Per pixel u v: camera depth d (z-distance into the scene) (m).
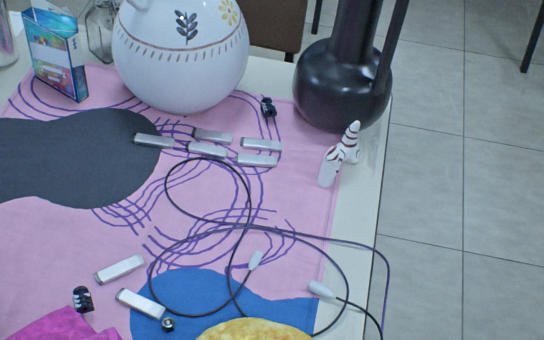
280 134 1.018
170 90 0.933
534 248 1.868
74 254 0.846
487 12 2.645
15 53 1.074
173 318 0.795
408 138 2.129
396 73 2.345
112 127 1.002
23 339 0.735
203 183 0.941
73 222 0.879
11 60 1.071
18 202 0.894
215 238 0.878
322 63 0.963
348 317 0.815
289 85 1.098
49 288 0.811
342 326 0.806
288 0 1.346
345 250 0.882
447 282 1.770
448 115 2.216
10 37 1.049
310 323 0.804
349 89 0.948
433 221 1.907
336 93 0.950
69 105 1.026
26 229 0.866
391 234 1.864
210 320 0.797
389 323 1.674
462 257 1.829
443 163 2.065
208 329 0.719
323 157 0.992
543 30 2.589
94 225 0.878
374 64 0.968
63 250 0.849
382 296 1.726
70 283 0.817
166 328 0.775
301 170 0.971
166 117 1.025
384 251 1.823
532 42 2.336
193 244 0.869
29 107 1.017
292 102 1.069
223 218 0.902
